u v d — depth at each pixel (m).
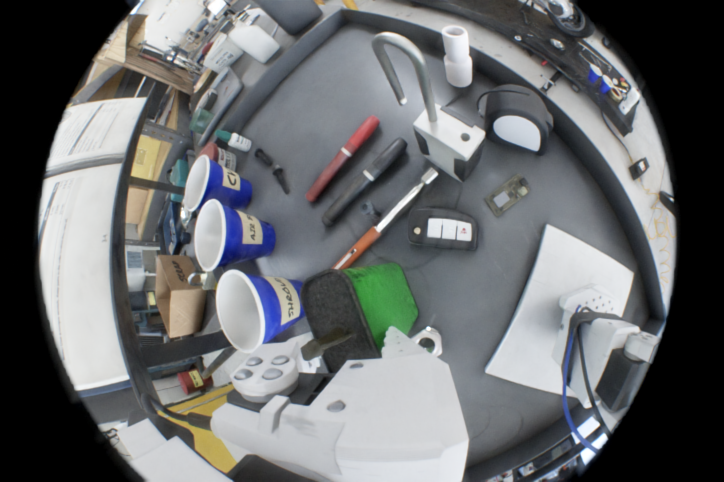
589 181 0.132
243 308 0.232
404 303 0.178
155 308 1.908
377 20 0.231
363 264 0.241
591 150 0.110
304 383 0.057
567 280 0.138
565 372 0.067
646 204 0.366
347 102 0.267
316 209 0.273
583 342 0.075
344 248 0.252
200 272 0.391
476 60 0.173
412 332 0.213
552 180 0.157
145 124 0.378
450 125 0.145
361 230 0.245
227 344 0.225
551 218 0.157
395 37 0.081
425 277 0.212
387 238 0.232
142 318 1.524
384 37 0.084
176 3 0.671
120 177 0.081
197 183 0.285
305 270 0.274
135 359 0.052
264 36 0.301
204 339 0.202
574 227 0.144
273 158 0.318
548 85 0.658
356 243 0.235
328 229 0.263
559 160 0.151
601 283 0.115
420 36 0.208
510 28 0.623
